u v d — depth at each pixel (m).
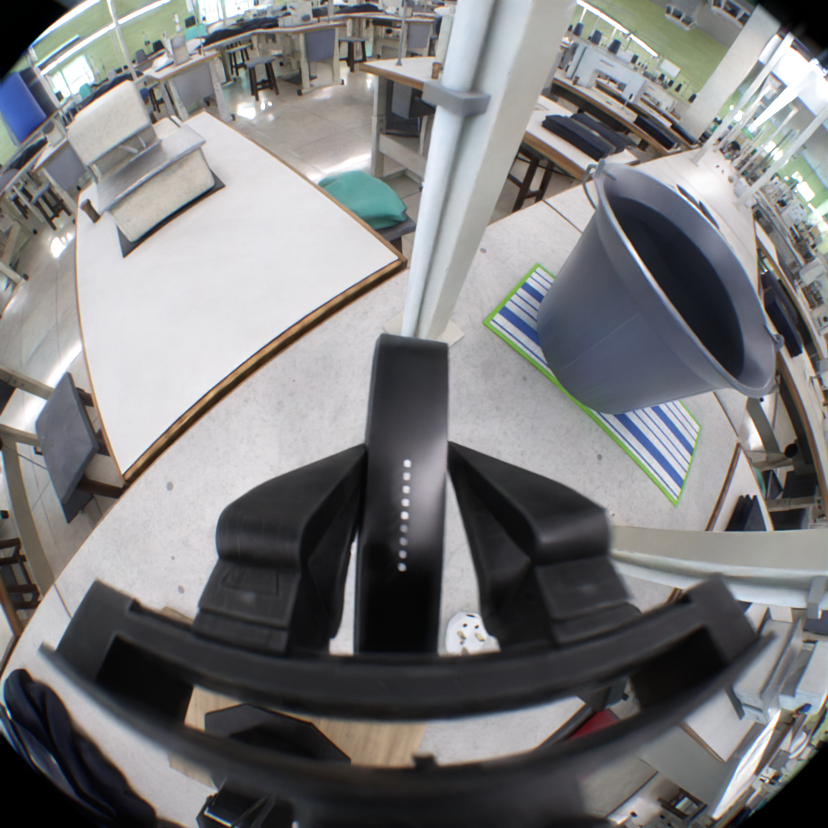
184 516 0.298
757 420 1.070
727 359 0.266
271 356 0.381
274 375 0.360
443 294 0.282
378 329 0.393
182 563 0.281
